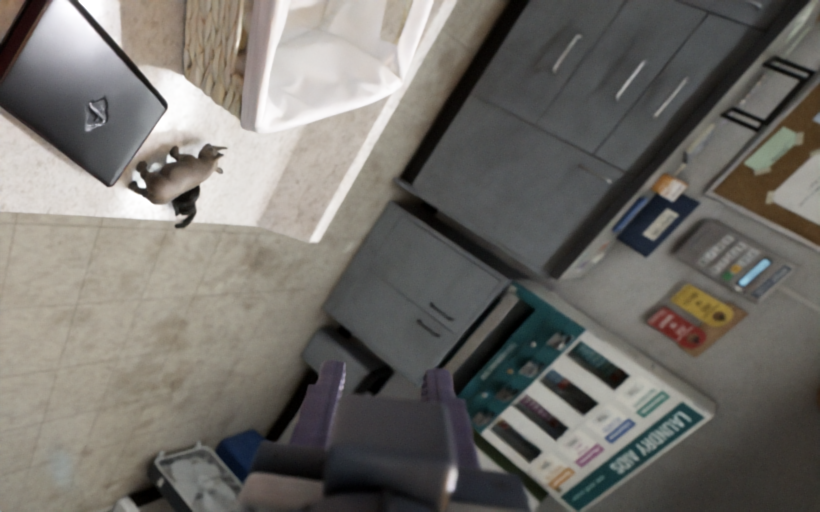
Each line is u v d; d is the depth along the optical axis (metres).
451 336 2.667
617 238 2.302
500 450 2.674
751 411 2.190
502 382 2.601
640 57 1.868
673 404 2.137
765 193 2.016
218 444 3.729
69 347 2.072
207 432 3.465
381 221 2.801
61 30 0.456
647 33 1.840
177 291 2.228
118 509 3.385
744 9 1.660
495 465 2.780
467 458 0.185
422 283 2.715
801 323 2.031
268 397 3.667
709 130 1.877
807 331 2.024
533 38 2.082
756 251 2.052
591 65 1.972
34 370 2.045
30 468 2.514
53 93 0.492
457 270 2.579
